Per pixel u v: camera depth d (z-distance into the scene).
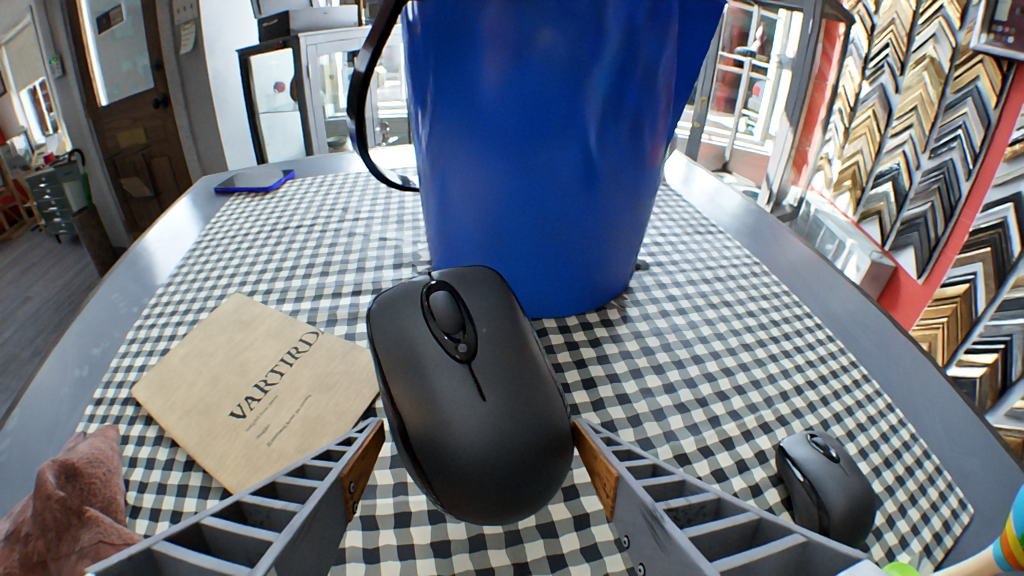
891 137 1.144
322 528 0.065
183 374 0.240
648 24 0.188
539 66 0.199
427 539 0.179
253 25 1.330
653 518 0.066
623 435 0.239
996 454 0.173
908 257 1.095
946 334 0.857
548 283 0.303
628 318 0.333
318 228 0.442
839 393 0.259
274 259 0.384
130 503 0.149
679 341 0.311
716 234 0.474
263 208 0.490
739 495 0.198
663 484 0.079
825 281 0.403
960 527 0.136
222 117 1.319
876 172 1.272
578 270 0.299
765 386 0.270
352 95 0.232
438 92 0.232
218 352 0.264
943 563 0.122
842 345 0.308
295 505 0.062
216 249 0.399
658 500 0.080
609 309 0.338
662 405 0.258
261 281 0.351
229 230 0.437
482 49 0.199
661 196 0.561
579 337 0.313
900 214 1.137
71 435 0.169
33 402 0.176
